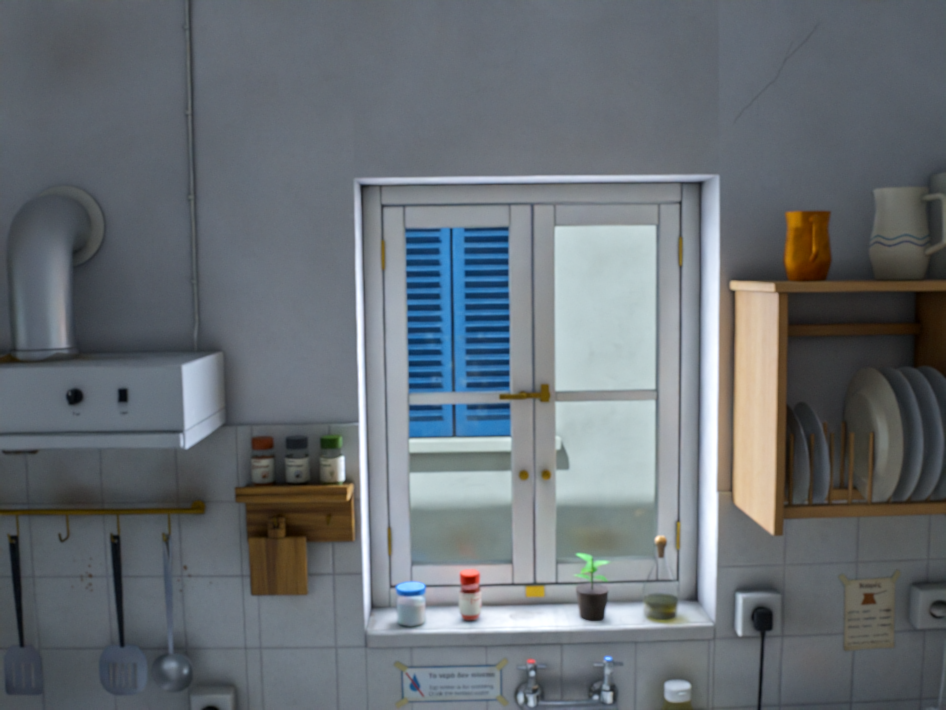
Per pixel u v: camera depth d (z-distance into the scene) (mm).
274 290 1789
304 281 1789
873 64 1772
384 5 1746
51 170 1761
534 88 1765
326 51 1751
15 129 1752
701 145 1780
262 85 1755
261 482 1743
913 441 1587
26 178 1761
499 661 1854
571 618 1898
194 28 1743
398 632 1839
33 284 1605
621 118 1773
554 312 1939
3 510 1773
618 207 1921
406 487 1964
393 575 1980
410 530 1975
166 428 1526
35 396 1518
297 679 1849
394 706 1858
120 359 1641
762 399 1645
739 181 1787
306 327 1797
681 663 1861
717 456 1834
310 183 1773
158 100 1753
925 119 1783
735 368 1802
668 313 1942
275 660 1845
